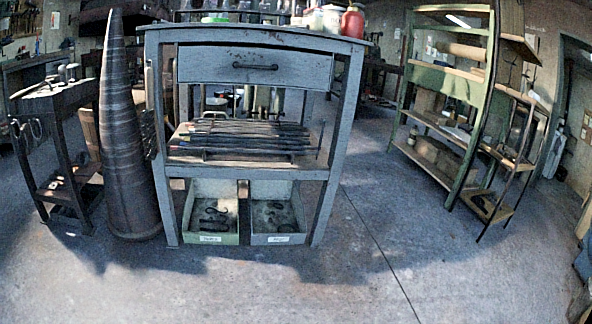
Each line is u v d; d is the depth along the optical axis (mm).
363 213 1228
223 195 1257
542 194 1333
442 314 579
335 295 752
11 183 973
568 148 1585
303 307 706
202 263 857
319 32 601
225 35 603
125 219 864
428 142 1643
